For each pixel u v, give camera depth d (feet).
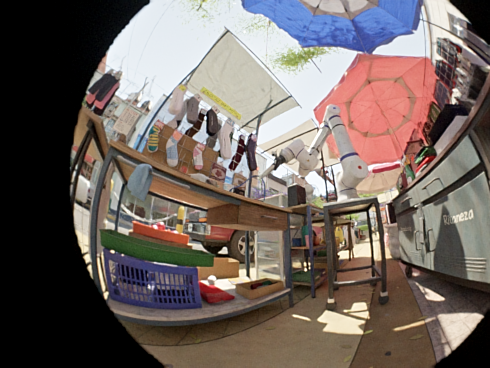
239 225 2.285
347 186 3.318
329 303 2.104
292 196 4.211
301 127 6.907
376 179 16.000
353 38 3.291
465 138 0.763
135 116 1.410
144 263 0.716
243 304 1.535
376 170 11.314
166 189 1.664
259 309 2.096
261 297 1.916
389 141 9.958
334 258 3.535
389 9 1.718
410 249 2.365
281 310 2.133
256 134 5.206
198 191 1.554
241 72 3.839
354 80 5.721
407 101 6.835
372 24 2.596
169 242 1.927
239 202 2.132
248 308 1.511
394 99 7.377
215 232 6.472
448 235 1.142
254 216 2.344
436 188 1.521
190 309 0.918
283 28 2.901
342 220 6.933
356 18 2.651
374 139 10.140
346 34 3.204
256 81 4.307
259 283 2.360
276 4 2.141
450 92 2.350
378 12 2.070
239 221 2.051
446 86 2.558
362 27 2.866
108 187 0.632
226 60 3.279
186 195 1.945
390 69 4.702
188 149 2.715
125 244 0.588
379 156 10.806
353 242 8.558
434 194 1.589
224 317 1.123
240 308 1.408
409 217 2.533
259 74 4.072
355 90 6.609
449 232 1.130
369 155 10.957
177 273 1.059
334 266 3.439
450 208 1.164
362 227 28.963
